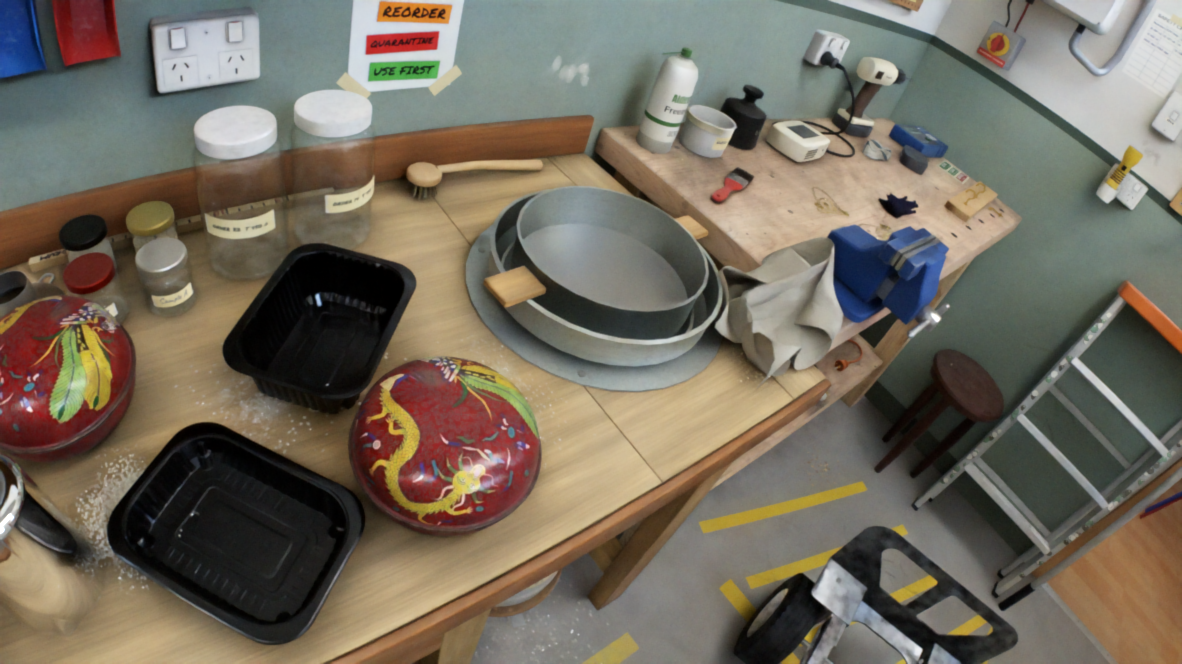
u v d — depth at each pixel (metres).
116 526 0.354
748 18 1.037
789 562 1.521
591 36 0.861
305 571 0.411
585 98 0.949
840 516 1.680
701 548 1.490
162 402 0.468
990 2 1.383
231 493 0.433
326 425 0.510
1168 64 1.058
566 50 0.853
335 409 0.505
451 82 0.773
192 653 0.337
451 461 0.409
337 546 0.428
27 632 0.294
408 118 0.772
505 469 0.425
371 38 0.652
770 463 1.764
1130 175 1.205
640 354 0.644
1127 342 1.334
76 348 0.368
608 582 1.211
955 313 1.764
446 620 0.422
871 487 1.798
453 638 0.662
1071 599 1.638
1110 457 1.427
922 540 1.687
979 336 1.714
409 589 0.428
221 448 0.446
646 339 0.675
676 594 1.376
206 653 0.341
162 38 0.468
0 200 0.466
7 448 0.330
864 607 1.206
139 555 0.350
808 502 1.689
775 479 1.723
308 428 0.502
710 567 1.454
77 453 0.374
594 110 0.982
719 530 1.544
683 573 1.424
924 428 1.672
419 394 0.438
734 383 0.699
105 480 0.398
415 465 0.402
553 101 0.912
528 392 0.606
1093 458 1.473
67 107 0.465
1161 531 2.042
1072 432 1.518
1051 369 1.440
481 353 0.626
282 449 0.479
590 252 0.784
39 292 0.472
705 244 0.909
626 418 0.616
